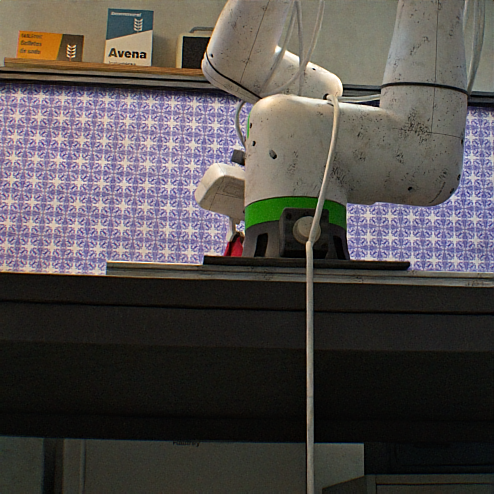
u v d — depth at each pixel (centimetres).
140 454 258.8
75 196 266.3
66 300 135.5
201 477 259.8
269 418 250.0
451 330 143.2
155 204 268.9
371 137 156.4
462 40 166.0
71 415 244.2
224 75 189.8
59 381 197.6
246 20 181.7
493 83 378.6
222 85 191.7
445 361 179.2
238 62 187.2
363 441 253.1
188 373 188.3
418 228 277.9
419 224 278.2
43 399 220.9
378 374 190.8
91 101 274.7
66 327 135.4
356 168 155.6
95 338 135.5
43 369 185.0
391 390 209.5
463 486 271.2
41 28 354.1
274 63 189.8
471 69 169.6
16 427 241.3
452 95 162.1
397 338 141.7
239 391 208.9
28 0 356.4
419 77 161.4
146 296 137.3
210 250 267.5
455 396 219.0
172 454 260.2
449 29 163.9
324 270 143.3
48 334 134.7
